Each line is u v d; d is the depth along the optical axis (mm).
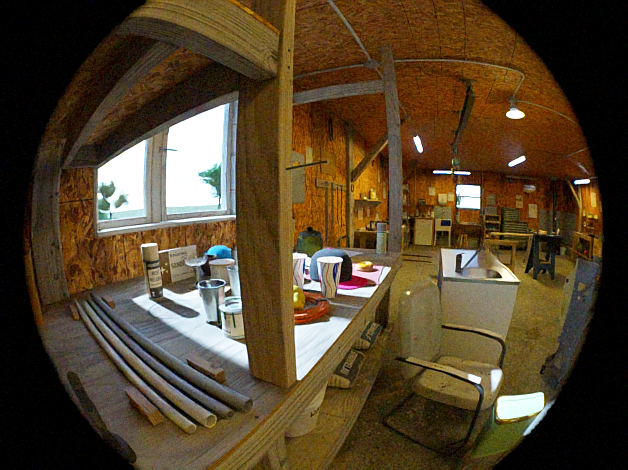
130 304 736
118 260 977
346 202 3789
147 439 225
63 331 422
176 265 1040
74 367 305
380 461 967
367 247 5083
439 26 1079
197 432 281
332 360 600
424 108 2761
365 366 1287
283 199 379
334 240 3443
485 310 1474
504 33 769
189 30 184
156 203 1270
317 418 856
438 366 994
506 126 2704
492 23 736
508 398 730
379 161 5829
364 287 1005
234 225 1743
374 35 1372
